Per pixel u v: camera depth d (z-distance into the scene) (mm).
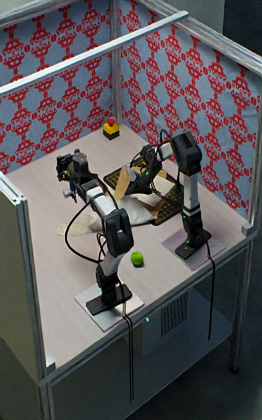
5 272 2417
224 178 3248
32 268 2281
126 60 3580
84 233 3152
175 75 3284
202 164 3352
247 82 2899
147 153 3124
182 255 3019
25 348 2534
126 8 3424
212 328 3579
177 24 3081
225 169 3219
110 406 3234
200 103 3202
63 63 2723
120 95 3726
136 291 2889
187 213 2981
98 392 3291
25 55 3255
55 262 3017
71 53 3433
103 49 2808
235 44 2873
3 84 3240
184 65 3203
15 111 3351
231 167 3178
